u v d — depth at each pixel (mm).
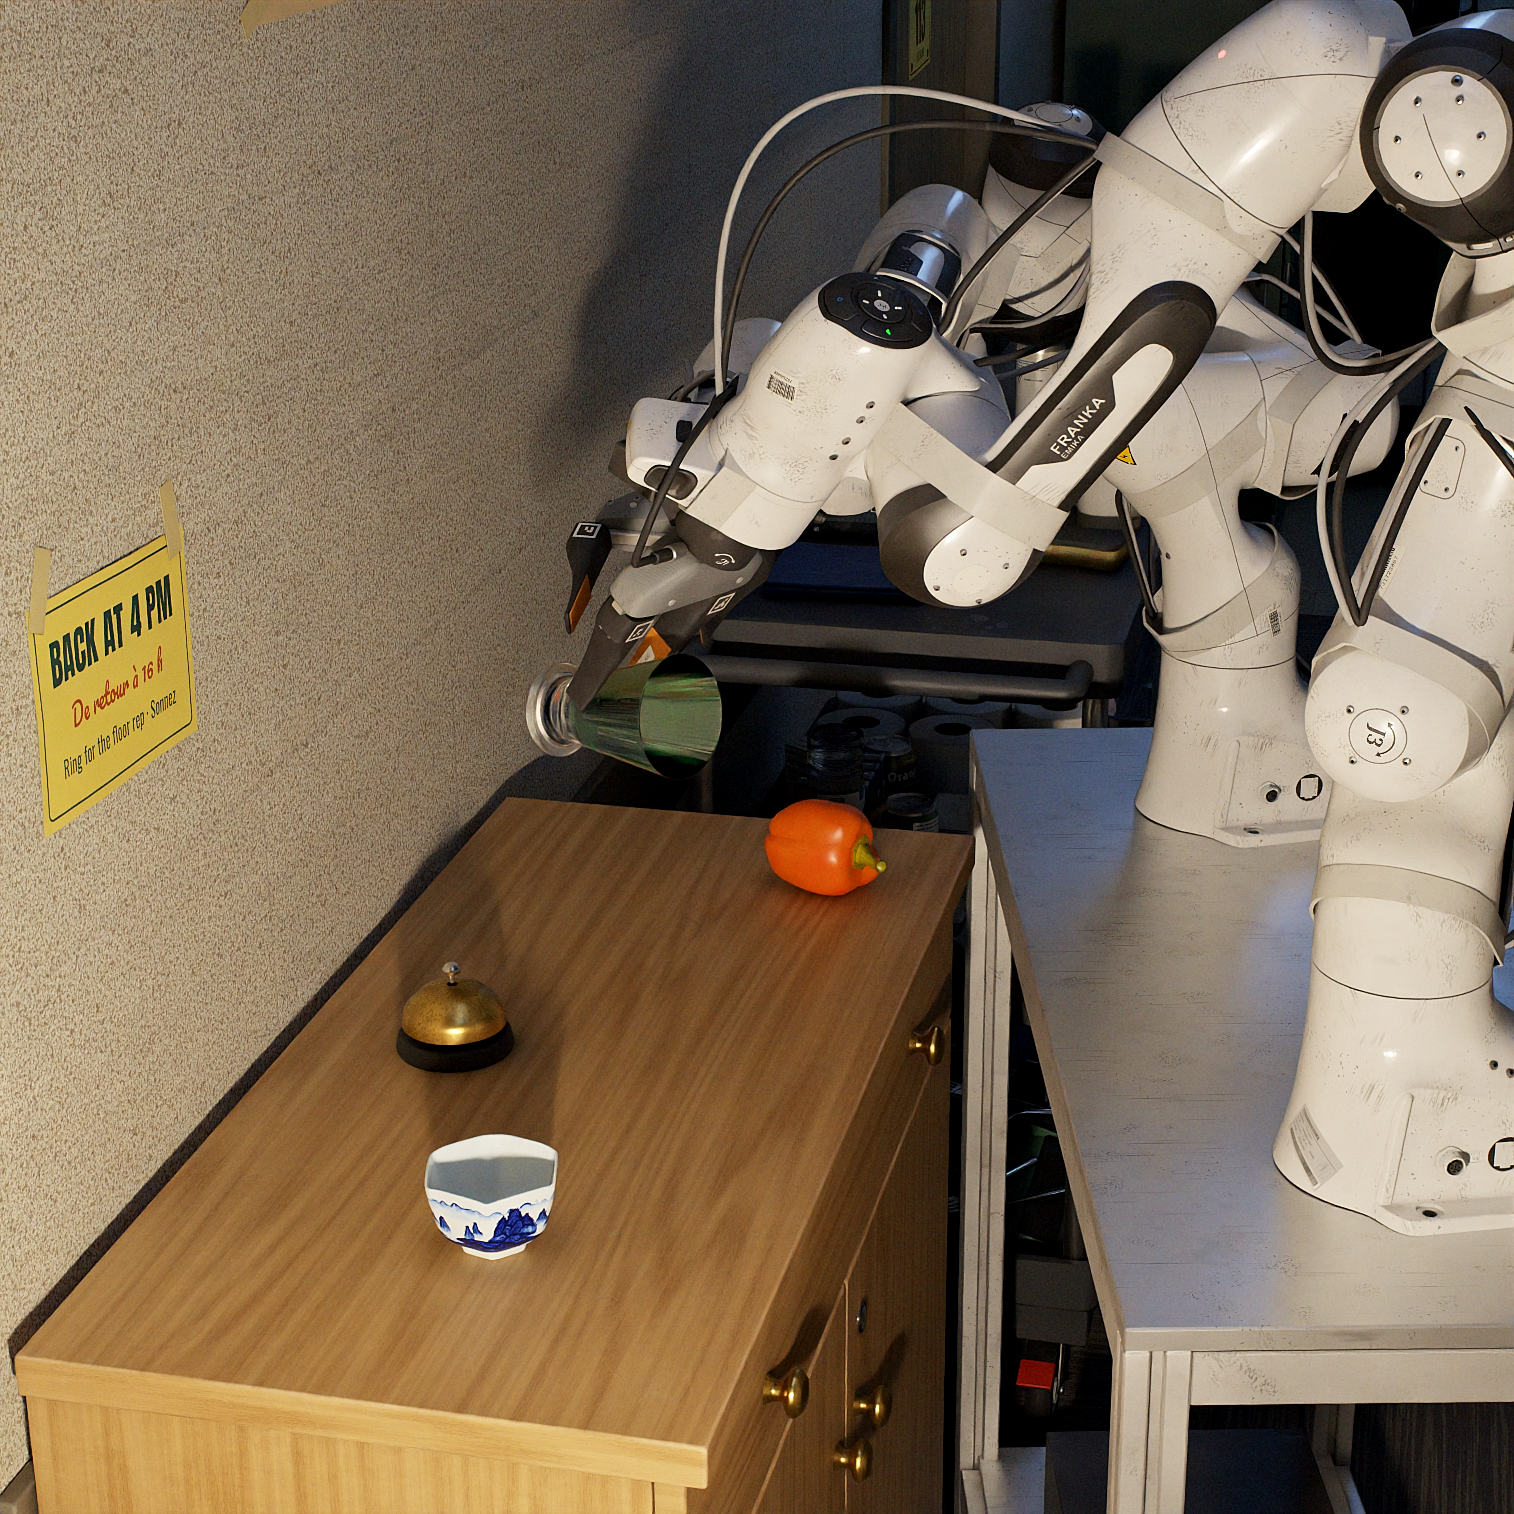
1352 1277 1681
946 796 3270
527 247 2496
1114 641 2745
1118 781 2446
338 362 2083
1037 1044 2075
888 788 3284
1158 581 3055
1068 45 5593
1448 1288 1669
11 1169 1680
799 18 3459
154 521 1801
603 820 2439
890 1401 2115
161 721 1830
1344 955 1726
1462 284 1609
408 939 2209
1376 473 6872
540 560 2602
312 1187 1844
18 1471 1721
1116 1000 2038
